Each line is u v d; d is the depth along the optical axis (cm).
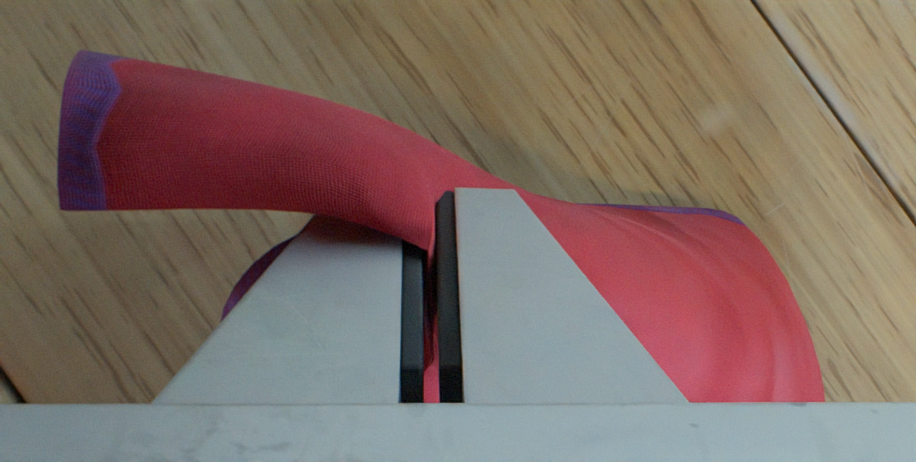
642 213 23.4
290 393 10.0
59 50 24.1
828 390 25.5
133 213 23.9
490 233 12.5
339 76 24.8
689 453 6.8
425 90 25.0
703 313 18.7
